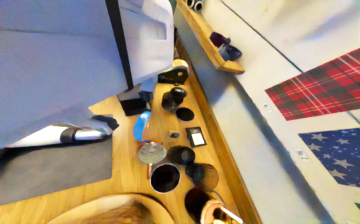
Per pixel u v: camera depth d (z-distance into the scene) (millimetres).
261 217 293
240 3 299
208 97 482
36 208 215
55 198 230
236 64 297
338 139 163
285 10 212
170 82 536
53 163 254
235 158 363
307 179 196
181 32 716
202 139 419
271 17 234
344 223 162
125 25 59
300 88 198
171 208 288
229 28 337
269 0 236
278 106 230
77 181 252
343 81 157
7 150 219
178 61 454
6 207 204
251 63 279
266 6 242
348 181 157
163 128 403
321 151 179
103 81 56
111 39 52
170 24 100
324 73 172
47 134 231
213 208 236
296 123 206
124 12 56
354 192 153
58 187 237
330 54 166
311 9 182
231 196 358
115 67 60
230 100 370
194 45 571
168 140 367
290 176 232
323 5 170
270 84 242
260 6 253
